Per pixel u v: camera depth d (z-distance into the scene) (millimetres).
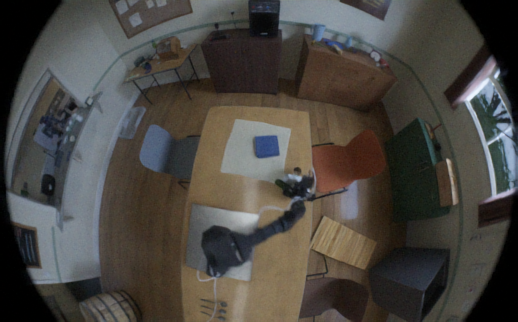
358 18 887
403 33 733
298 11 1039
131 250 1243
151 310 942
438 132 879
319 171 1149
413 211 1018
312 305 778
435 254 529
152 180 1573
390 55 1149
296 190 612
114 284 976
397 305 548
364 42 1162
